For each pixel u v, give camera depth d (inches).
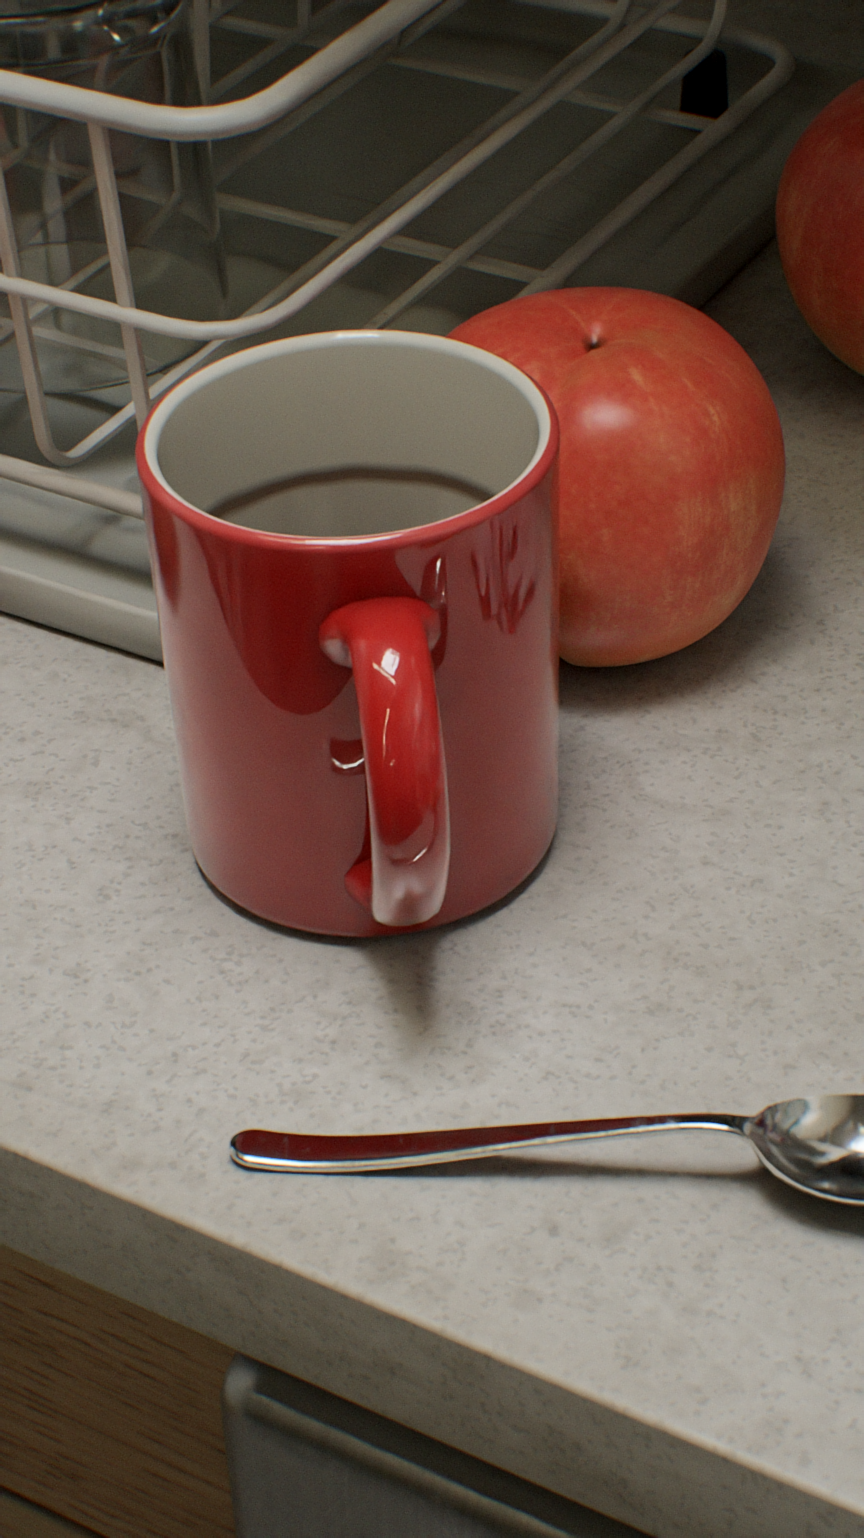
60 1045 23.90
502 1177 22.58
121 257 26.28
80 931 24.96
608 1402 20.89
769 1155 22.23
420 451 25.22
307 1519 23.62
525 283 32.94
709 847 25.50
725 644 27.77
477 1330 21.42
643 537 25.81
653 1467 20.99
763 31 37.98
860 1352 21.13
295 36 35.84
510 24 37.79
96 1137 23.08
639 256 33.31
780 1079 23.29
